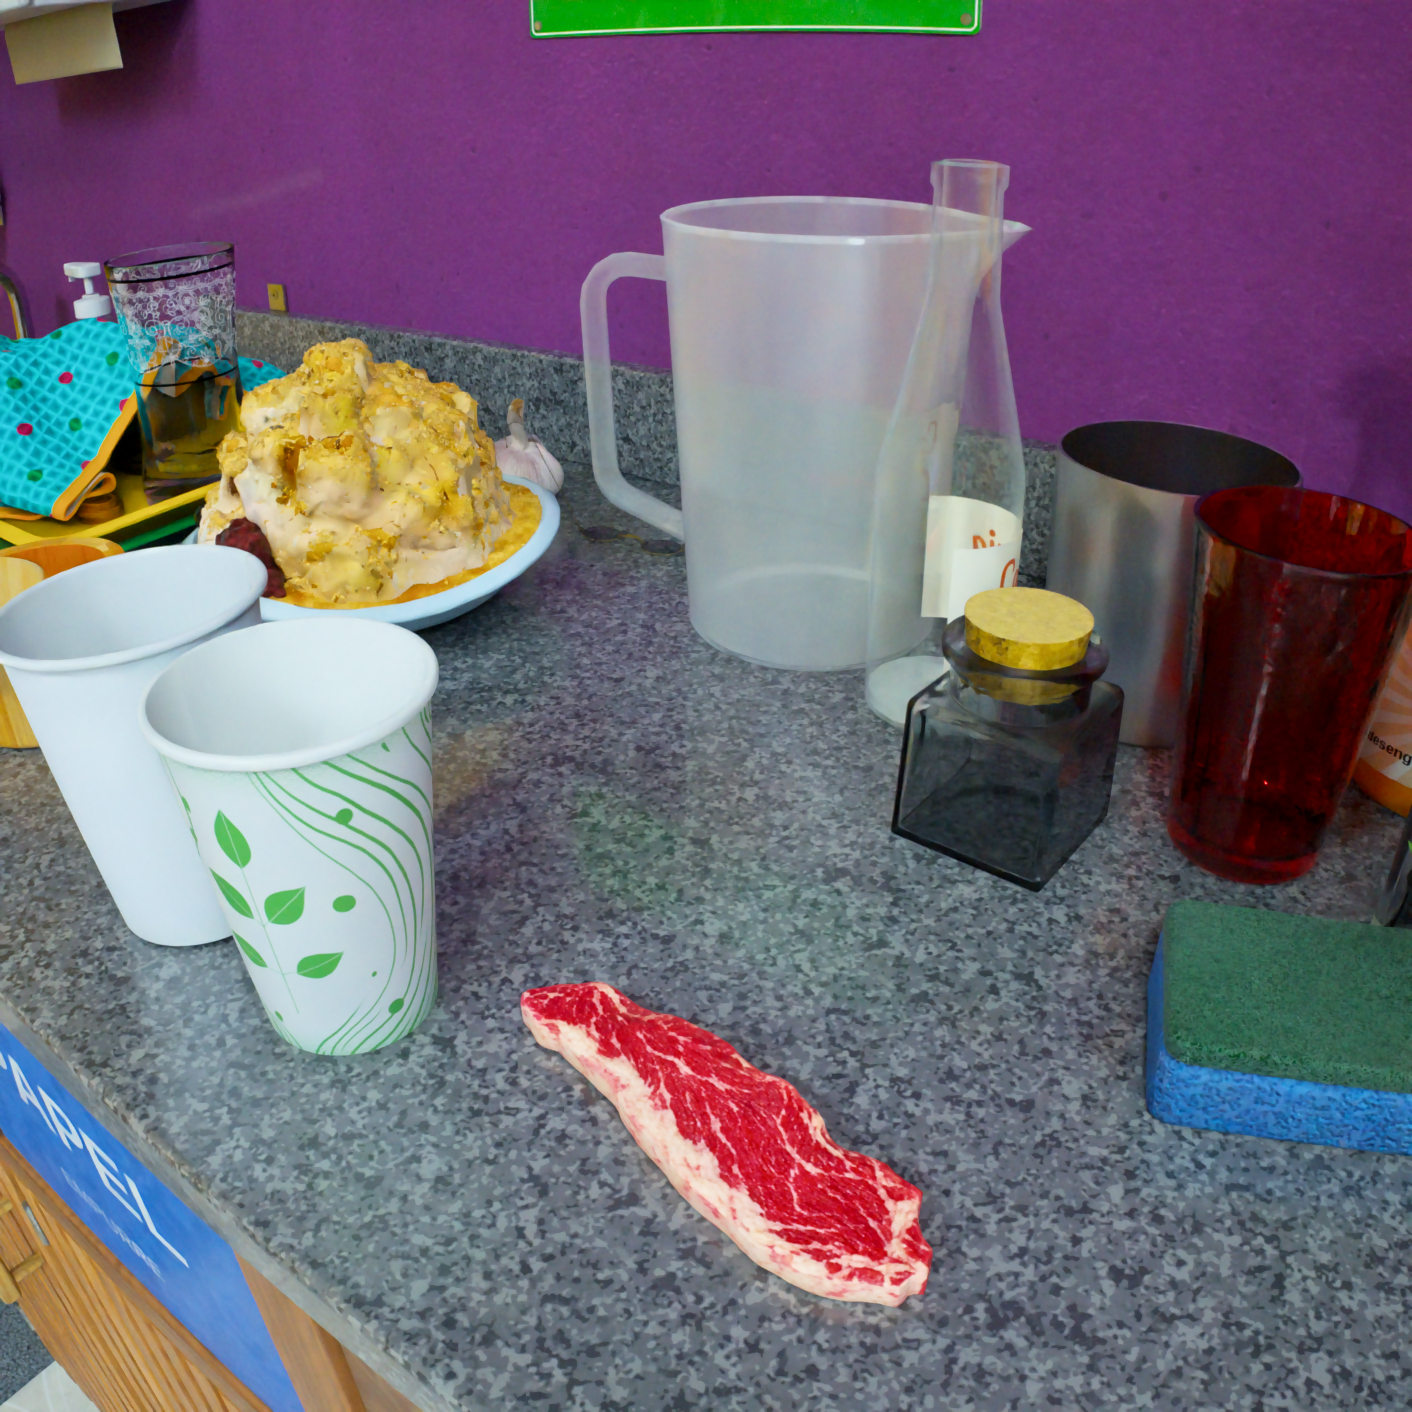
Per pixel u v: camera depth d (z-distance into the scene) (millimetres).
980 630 396
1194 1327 263
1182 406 573
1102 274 570
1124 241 556
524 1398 253
